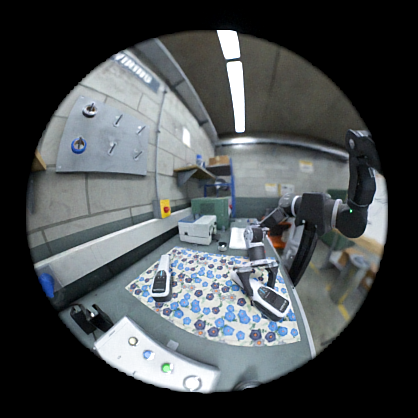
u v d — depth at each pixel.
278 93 0.459
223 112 1.122
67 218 0.104
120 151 0.271
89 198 0.188
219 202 0.772
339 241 0.727
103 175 0.233
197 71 0.346
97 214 0.223
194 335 0.108
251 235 0.269
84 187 0.163
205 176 1.025
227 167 1.297
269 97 0.594
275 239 1.718
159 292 0.193
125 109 0.207
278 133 1.385
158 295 0.184
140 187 0.432
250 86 0.501
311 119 0.586
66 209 0.101
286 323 0.085
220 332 0.114
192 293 0.246
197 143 1.095
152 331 0.098
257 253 0.238
